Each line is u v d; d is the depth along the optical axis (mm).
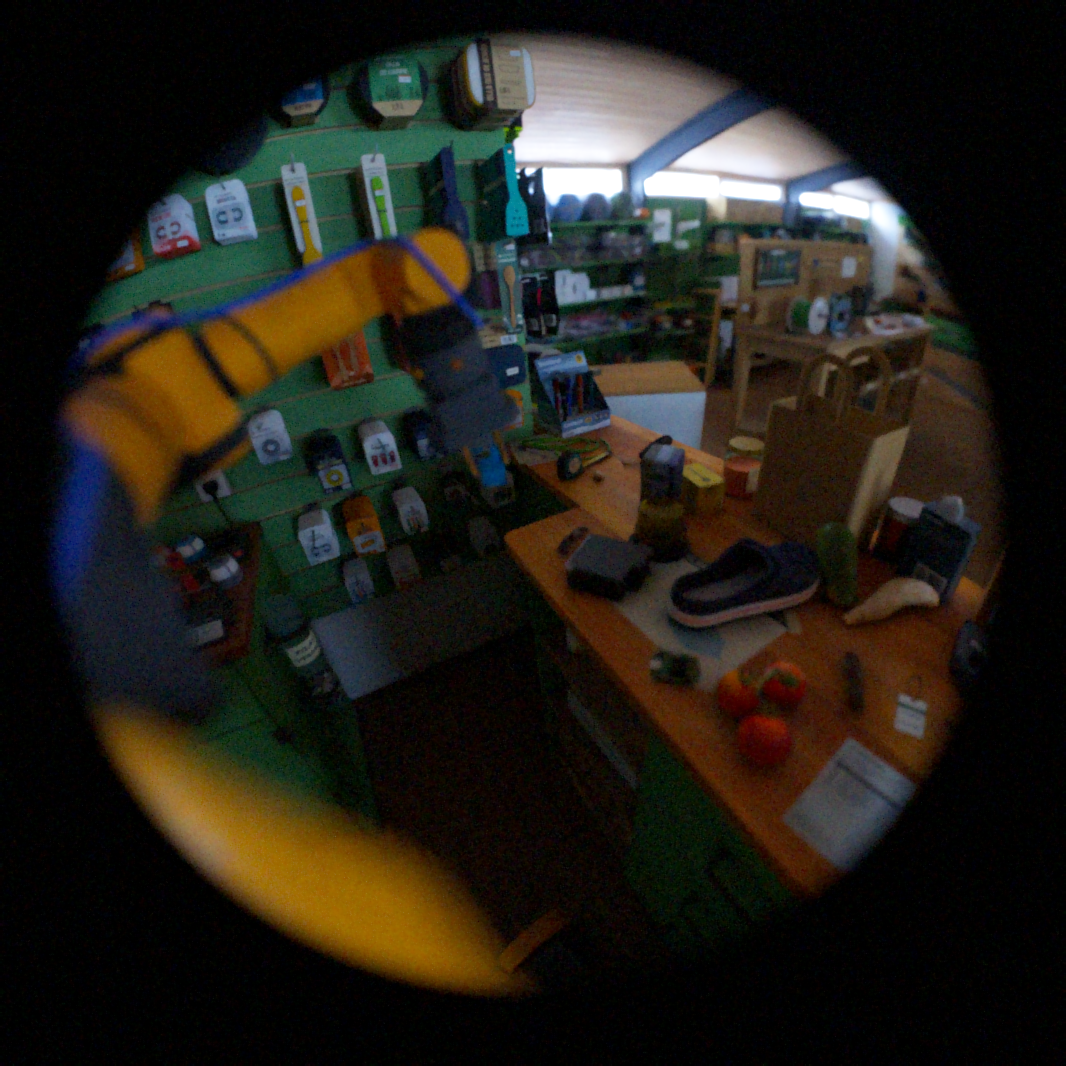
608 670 613
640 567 709
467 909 1005
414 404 1201
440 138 927
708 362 4439
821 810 397
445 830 1194
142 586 129
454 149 952
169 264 799
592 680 917
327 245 934
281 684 877
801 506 756
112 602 111
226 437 327
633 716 833
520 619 1821
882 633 582
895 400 3139
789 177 4193
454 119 927
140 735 65
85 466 119
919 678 504
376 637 1523
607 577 697
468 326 439
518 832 1175
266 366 350
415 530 1174
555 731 1283
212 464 321
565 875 1062
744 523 865
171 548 1071
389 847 1158
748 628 631
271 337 342
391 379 1143
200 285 850
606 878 1044
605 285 3977
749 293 2689
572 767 1229
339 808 1057
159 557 148
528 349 1537
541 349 1558
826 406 763
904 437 628
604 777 954
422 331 420
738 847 455
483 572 1613
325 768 968
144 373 270
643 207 3587
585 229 3645
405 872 74
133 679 102
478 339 460
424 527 1183
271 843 54
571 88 2251
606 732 817
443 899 1030
